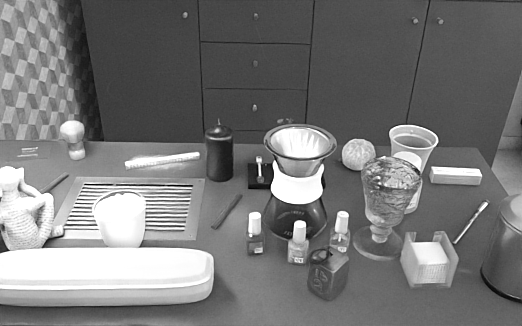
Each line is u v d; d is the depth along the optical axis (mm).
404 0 1881
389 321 742
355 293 785
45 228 839
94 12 1891
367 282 805
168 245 864
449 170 1032
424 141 1051
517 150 2636
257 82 2048
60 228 865
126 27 1923
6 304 742
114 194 833
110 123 2140
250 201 971
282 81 2047
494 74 2043
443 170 1032
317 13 1903
